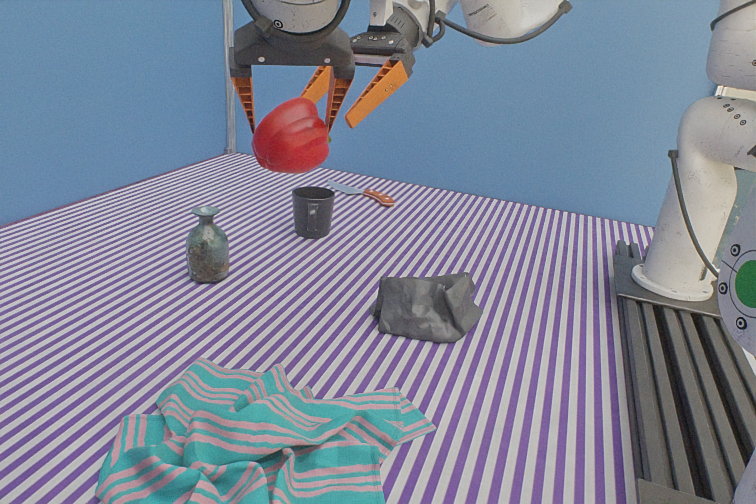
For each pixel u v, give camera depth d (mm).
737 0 727
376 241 1117
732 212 1701
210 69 1531
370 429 583
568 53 1275
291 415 573
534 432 624
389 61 639
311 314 828
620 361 775
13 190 1050
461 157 1453
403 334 781
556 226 1290
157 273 912
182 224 1120
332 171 1584
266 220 1179
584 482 560
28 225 1054
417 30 683
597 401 686
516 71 1330
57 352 692
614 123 1293
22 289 830
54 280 863
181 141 1479
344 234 1139
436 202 1390
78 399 616
